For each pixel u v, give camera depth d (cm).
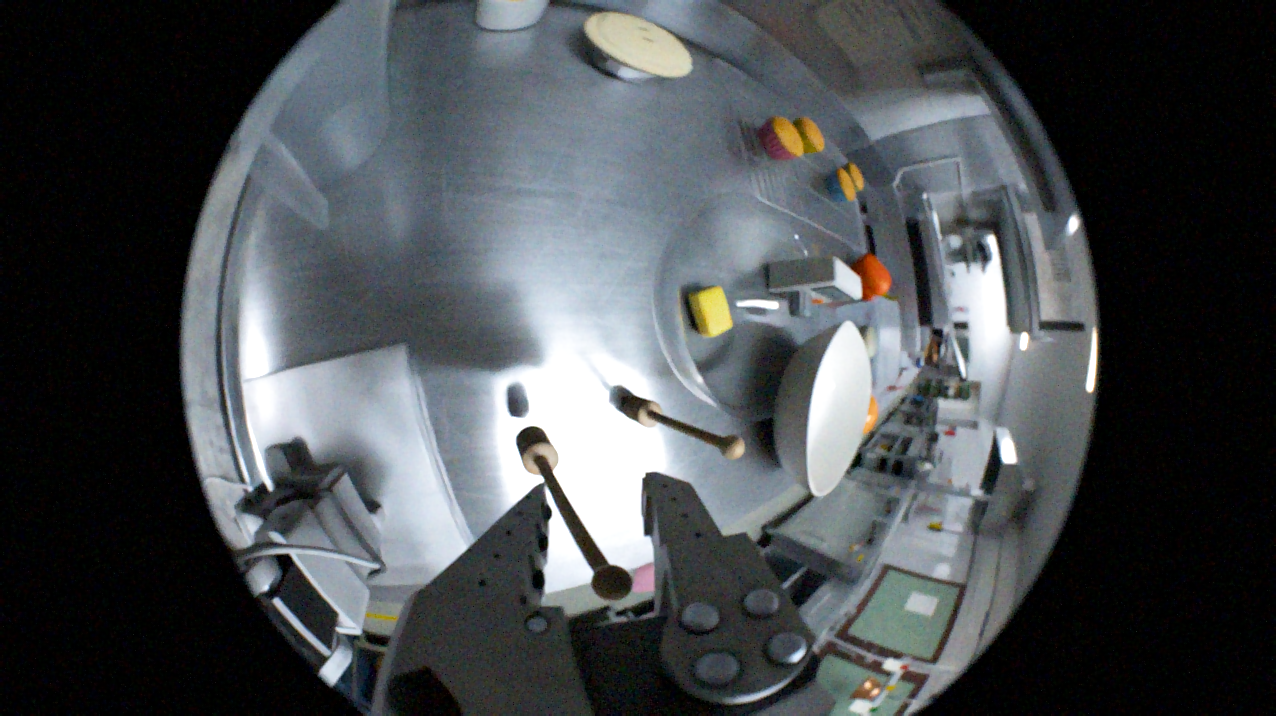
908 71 15.9
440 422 15.6
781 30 20.7
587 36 15.5
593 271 20.7
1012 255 34.1
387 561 11.1
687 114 25.2
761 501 31.2
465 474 16.2
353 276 12.2
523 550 5.3
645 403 19.8
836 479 28.9
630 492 22.3
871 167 51.4
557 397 19.5
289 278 8.8
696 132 25.7
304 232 9.2
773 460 31.7
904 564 124.2
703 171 25.9
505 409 17.8
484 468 16.9
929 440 258.6
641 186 22.5
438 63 12.2
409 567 12.0
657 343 23.3
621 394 21.9
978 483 153.7
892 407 362.8
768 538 182.6
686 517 7.0
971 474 179.5
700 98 26.3
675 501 7.9
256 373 6.7
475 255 16.6
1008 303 46.9
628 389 22.1
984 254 229.1
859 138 41.5
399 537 12.1
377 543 8.4
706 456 26.2
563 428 19.7
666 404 23.8
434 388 15.4
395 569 11.3
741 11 18.7
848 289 24.4
